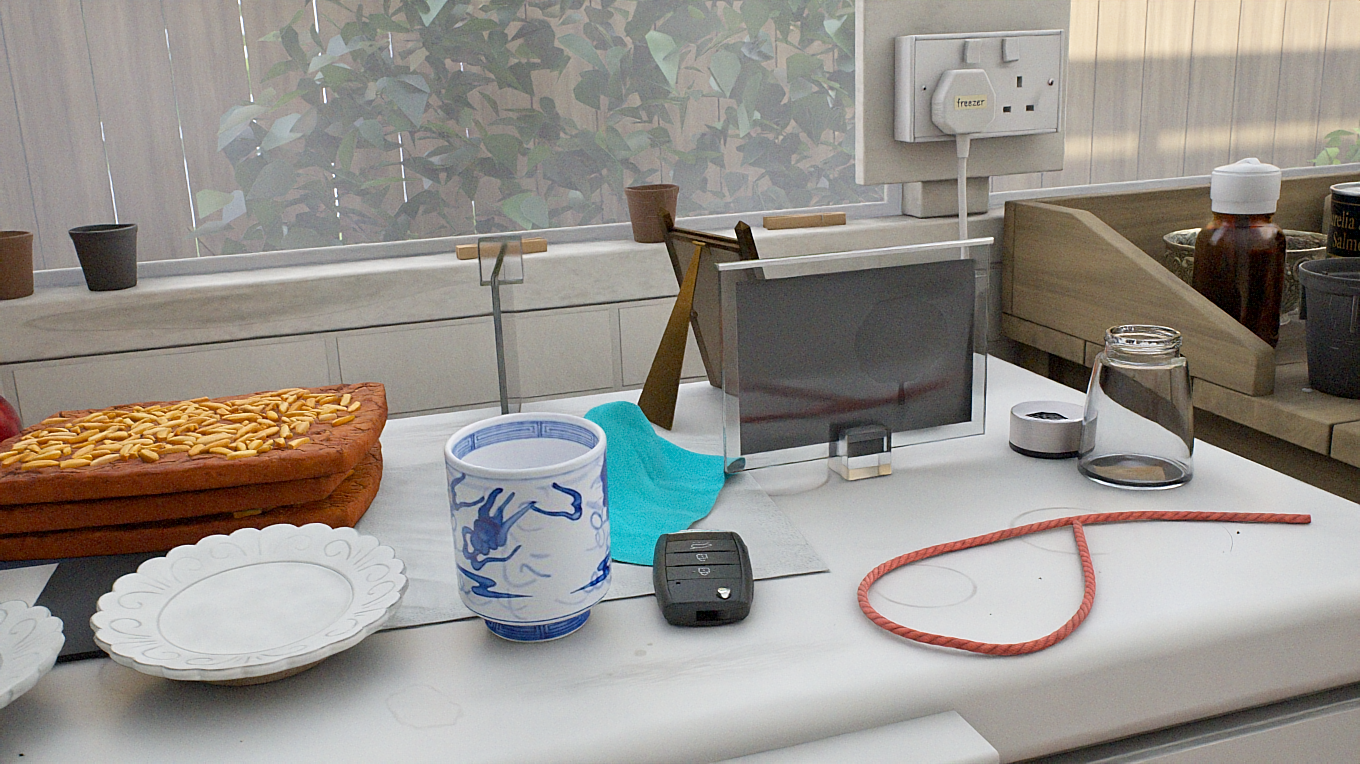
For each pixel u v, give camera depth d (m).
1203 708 0.541
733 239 0.799
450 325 0.958
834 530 0.642
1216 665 0.536
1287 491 0.670
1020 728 0.510
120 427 0.691
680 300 0.833
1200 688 0.536
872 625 0.535
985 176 1.071
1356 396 0.794
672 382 0.823
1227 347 0.827
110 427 0.692
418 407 0.966
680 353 0.821
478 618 0.557
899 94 1.015
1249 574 0.570
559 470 0.497
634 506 0.660
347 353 0.939
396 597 0.522
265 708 0.486
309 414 0.692
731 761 0.467
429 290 0.948
